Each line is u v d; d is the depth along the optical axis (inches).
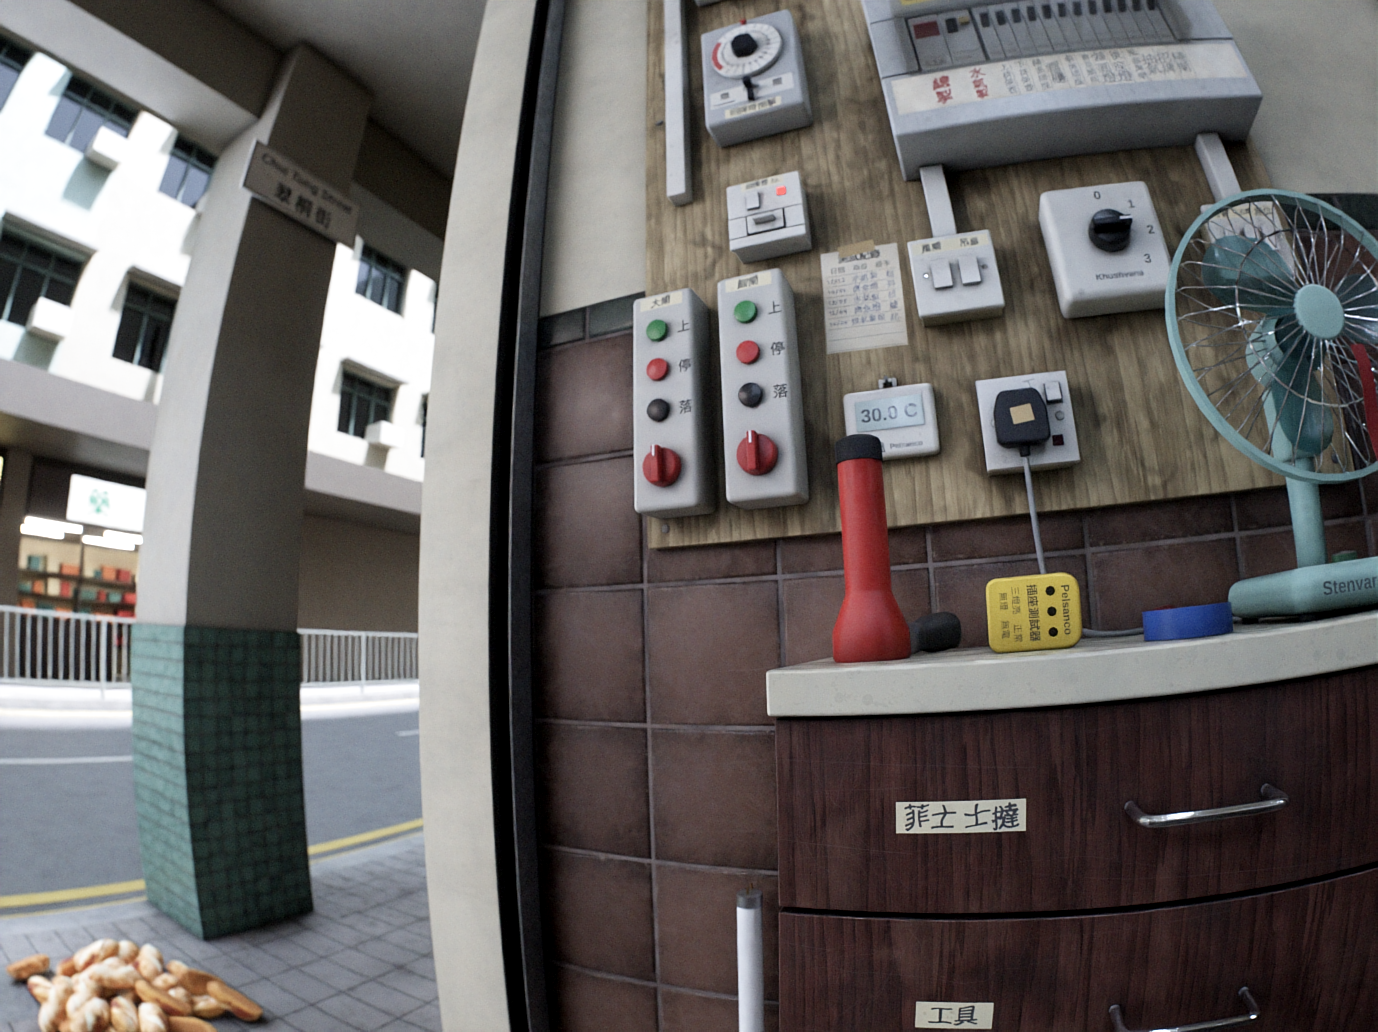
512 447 32.02
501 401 33.36
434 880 32.11
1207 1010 11.19
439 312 38.27
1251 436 20.58
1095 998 12.51
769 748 26.73
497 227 37.65
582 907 28.63
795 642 27.07
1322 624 11.76
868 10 25.95
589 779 29.57
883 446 25.46
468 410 35.91
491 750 29.81
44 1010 29.03
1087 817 13.62
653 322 28.44
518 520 31.84
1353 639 11.31
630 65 36.12
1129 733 13.61
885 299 27.11
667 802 27.98
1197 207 22.31
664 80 33.91
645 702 29.21
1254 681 12.27
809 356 28.05
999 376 24.84
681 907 26.89
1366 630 11.18
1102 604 22.70
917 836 15.11
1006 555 24.48
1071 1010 12.67
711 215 31.10
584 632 30.87
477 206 38.75
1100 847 13.35
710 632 28.53
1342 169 19.99
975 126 23.57
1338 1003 9.50
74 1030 27.80
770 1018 24.48
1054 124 22.87
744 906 23.96
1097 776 13.72
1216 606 13.89
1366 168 19.41
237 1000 41.97
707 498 27.55
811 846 16.05
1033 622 17.10
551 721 30.91
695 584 29.25
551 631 31.57
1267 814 11.79
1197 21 19.86
